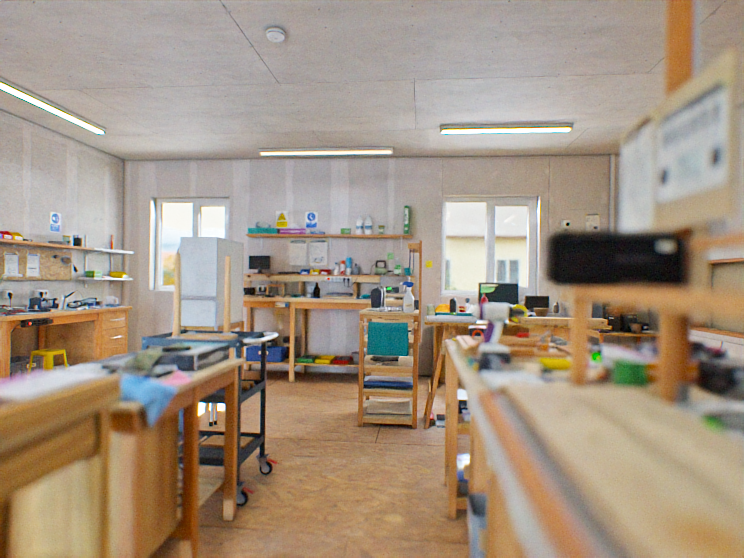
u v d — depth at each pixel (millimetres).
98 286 5755
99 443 1338
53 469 1181
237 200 6074
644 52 3154
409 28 2897
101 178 5782
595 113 4290
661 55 3192
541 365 1748
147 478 1663
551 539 544
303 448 3261
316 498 2514
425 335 5834
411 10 2705
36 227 4816
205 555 1981
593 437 787
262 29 2933
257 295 5555
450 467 2313
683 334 1227
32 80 3743
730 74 990
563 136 4970
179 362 1987
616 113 4282
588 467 657
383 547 2059
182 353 2000
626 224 1479
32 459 1116
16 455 1071
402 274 5864
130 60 3375
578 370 1178
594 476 627
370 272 5903
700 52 3144
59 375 1332
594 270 1076
